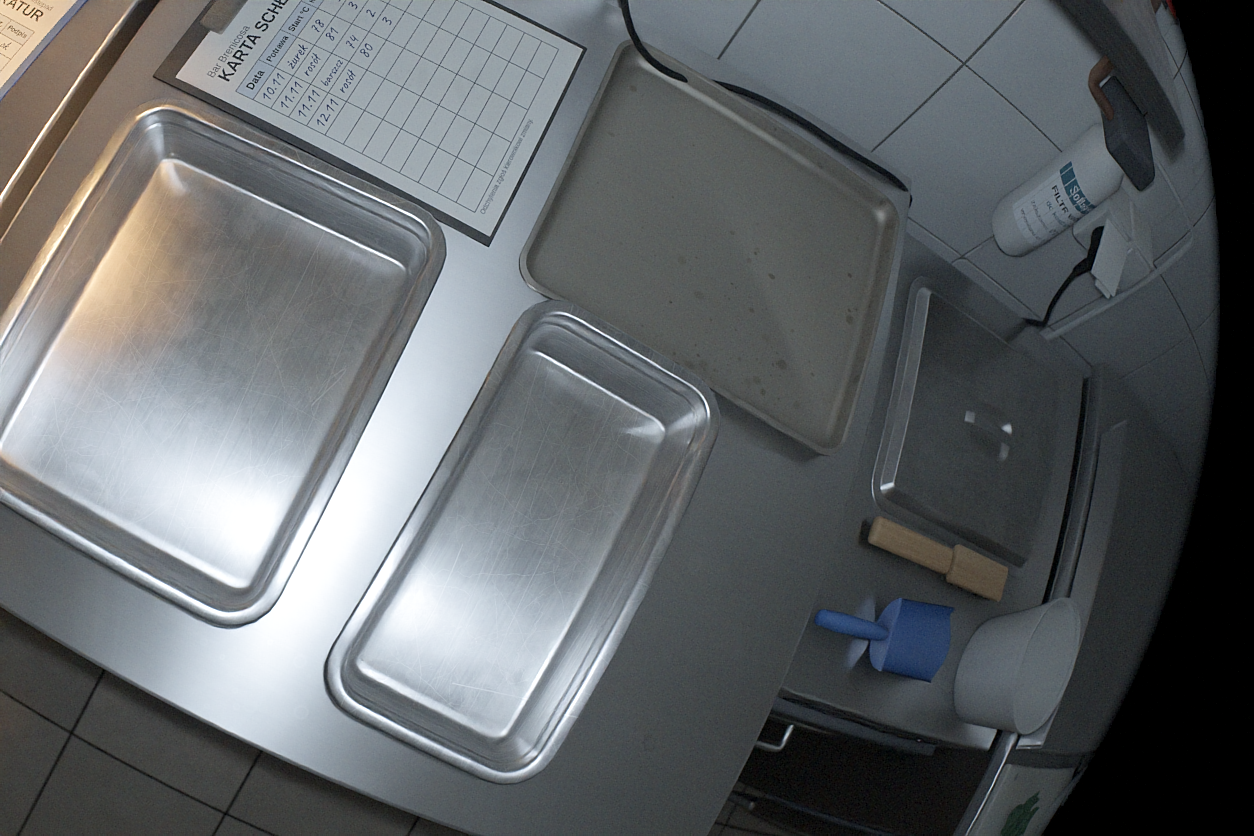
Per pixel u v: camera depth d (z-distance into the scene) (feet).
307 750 1.869
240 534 2.031
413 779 1.844
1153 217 1.558
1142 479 1.868
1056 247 2.122
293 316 2.198
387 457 2.093
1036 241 1.914
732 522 2.033
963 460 2.214
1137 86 0.769
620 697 1.899
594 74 2.433
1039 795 1.597
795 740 3.515
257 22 2.458
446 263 2.246
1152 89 0.727
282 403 2.130
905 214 2.317
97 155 2.337
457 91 2.391
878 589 2.137
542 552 2.017
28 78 2.416
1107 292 1.654
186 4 2.493
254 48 2.430
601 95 2.336
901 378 2.345
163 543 2.022
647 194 2.311
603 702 1.897
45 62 2.432
